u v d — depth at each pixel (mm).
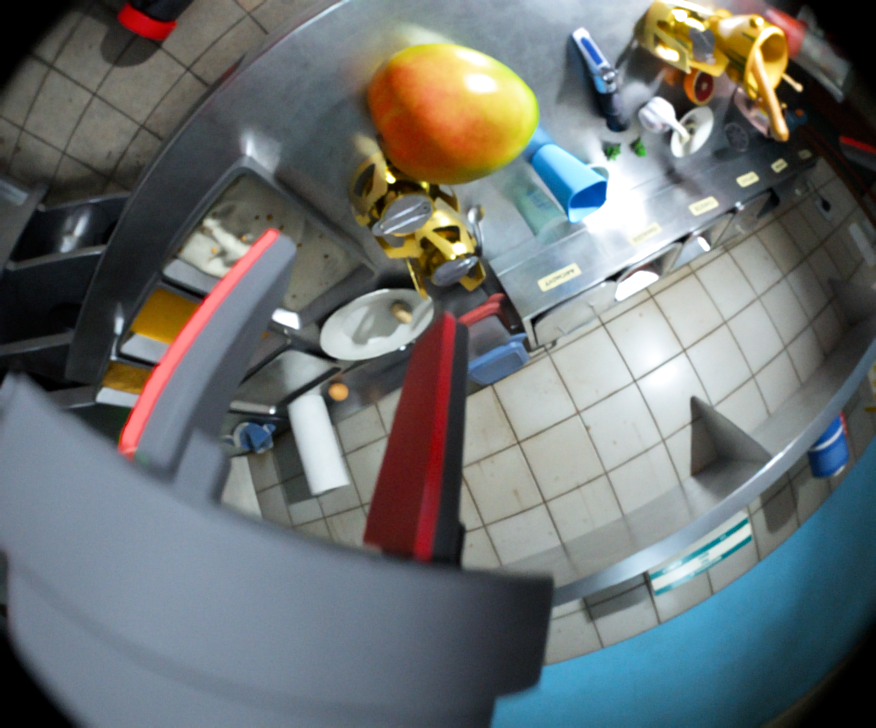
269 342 465
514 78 181
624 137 350
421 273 495
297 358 584
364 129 253
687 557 354
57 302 487
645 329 626
